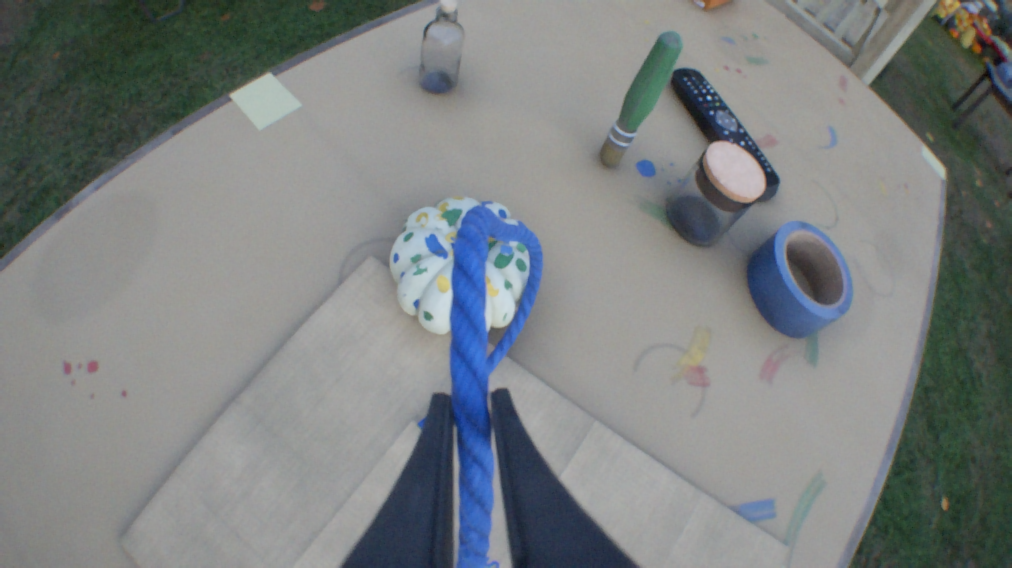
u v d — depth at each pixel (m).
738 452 0.362
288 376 0.323
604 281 0.412
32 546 0.212
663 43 0.339
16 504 0.222
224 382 0.314
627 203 0.456
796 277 0.460
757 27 0.714
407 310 0.336
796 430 0.380
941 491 1.168
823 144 0.589
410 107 0.463
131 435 0.278
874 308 0.468
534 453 0.086
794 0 0.911
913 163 0.652
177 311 0.329
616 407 0.363
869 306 0.467
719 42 0.649
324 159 0.417
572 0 0.615
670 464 0.349
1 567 0.193
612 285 0.412
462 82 0.492
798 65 0.686
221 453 0.287
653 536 0.316
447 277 0.321
